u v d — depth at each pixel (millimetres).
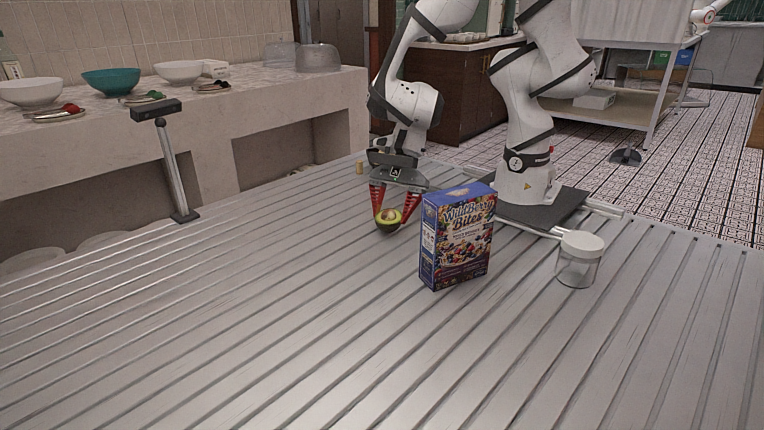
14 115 1570
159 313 812
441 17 853
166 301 844
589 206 1168
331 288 890
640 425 591
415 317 801
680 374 669
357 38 6547
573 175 3328
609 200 2920
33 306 835
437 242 803
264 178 2629
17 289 884
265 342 741
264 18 2776
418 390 647
